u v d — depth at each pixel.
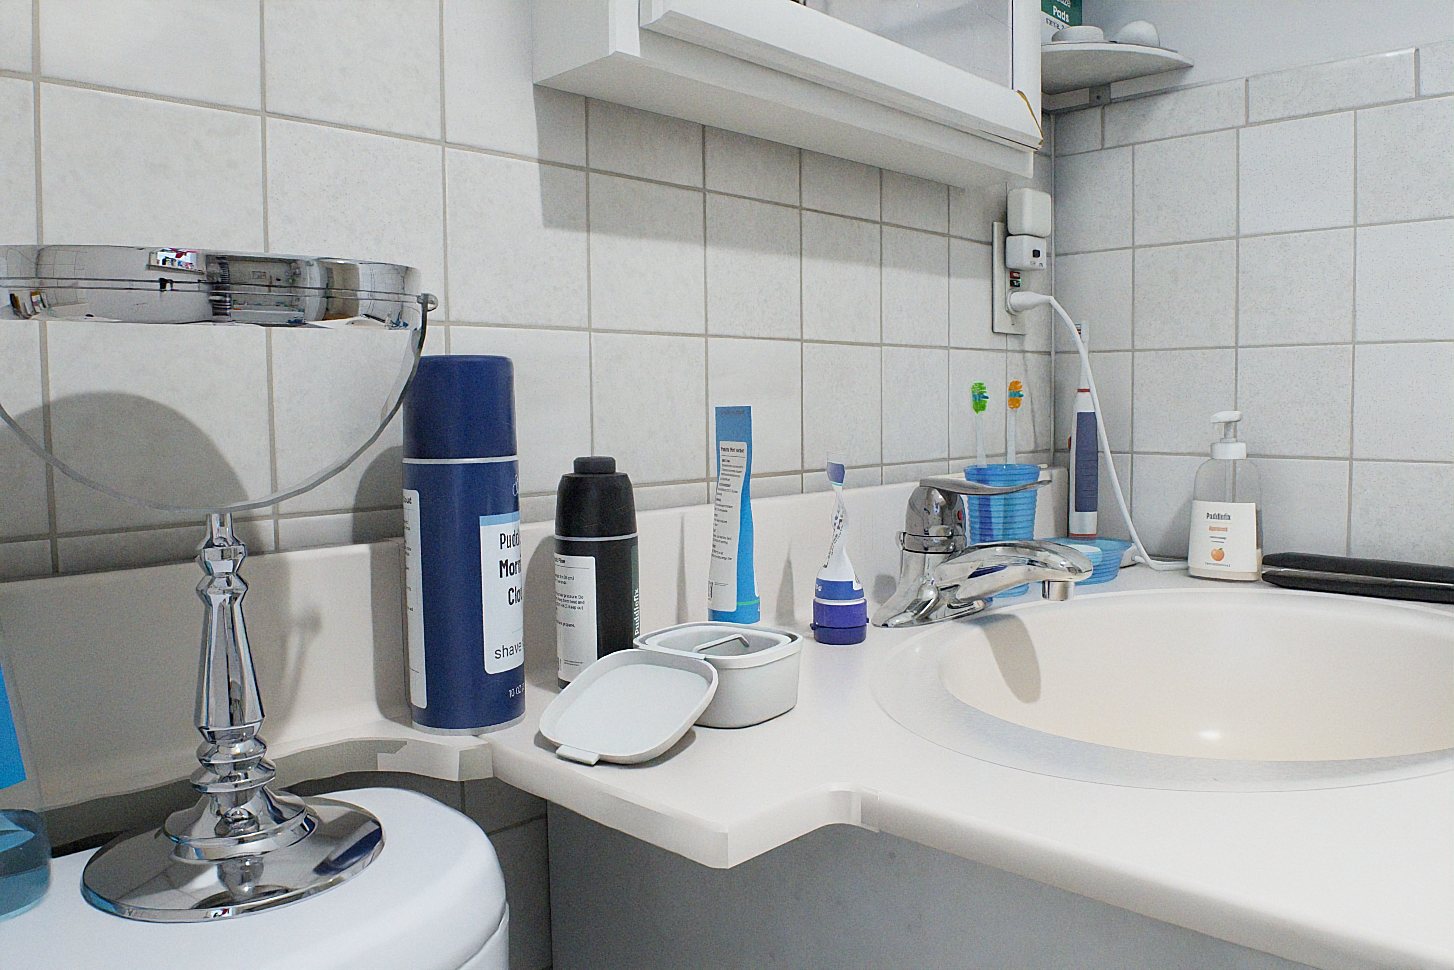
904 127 0.862
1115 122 1.147
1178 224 1.107
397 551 0.621
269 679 0.569
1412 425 0.965
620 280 0.760
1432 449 0.955
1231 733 0.895
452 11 0.654
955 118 0.887
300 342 0.596
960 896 0.497
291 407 0.594
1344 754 0.836
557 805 0.720
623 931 0.678
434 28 0.646
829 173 0.920
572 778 0.519
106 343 0.524
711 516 0.805
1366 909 0.362
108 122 0.518
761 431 0.872
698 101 0.749
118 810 0.490
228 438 0.570
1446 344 0.941
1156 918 0.399
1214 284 1.086
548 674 0.699
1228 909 0.378
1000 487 0.841
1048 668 0.896
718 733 0.579
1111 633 0.928
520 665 0.602
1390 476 0.981
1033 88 0.968
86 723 0.504
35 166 0.497
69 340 0.511
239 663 0.442
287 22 0.580
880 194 0.975
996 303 1.116
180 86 0.542
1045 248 1.130
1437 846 0.410
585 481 0.641
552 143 0.713
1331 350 1.011
